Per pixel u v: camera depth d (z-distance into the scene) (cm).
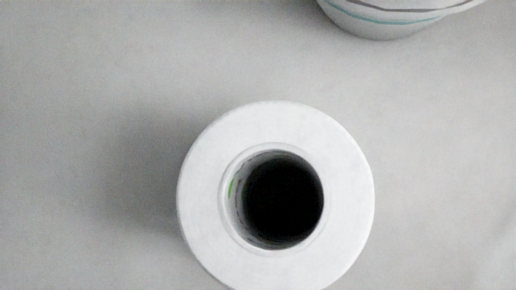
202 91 24.5
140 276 24.2
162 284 24.1
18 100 25.1
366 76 23.9
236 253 16.4
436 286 23.2
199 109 24.4
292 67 24.2
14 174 25.0
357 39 24.1
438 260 23.3
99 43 25.0
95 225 24.5
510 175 23.2
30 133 25.0
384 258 23.5
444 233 23.3
